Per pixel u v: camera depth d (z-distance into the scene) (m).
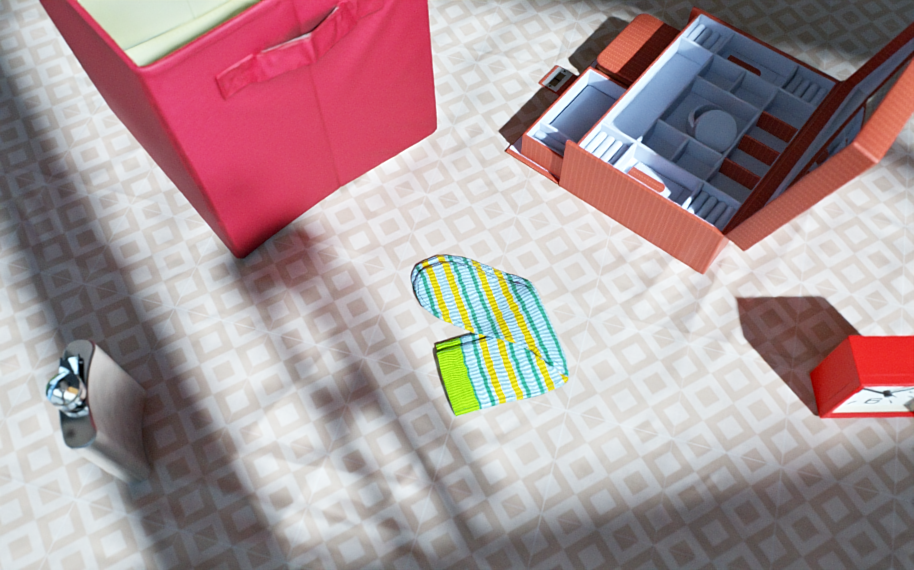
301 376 0.760
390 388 0.755
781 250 0.829
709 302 0.800
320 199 0.844
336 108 0.751
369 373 0.762
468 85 0.931
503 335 0.760
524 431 0.736
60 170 0.871
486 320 0.777
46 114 0.908
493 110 0.914
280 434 0.733
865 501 0.708
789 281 0.811
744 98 0.857
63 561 0.680
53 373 0.760
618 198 0.809
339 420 0.740
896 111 0.588
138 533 0.691
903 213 0.851
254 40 0.620
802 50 0.960
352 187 0.863
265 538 0.690
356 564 0.680
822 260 0.823
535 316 0.767
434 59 0.950
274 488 0.710
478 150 0.887
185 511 0.700
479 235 0.835
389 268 0.816
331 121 0.761
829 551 0.687
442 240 0.832
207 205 0.731
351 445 0.729
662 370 0.765
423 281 0.798
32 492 0.707
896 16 0.987
